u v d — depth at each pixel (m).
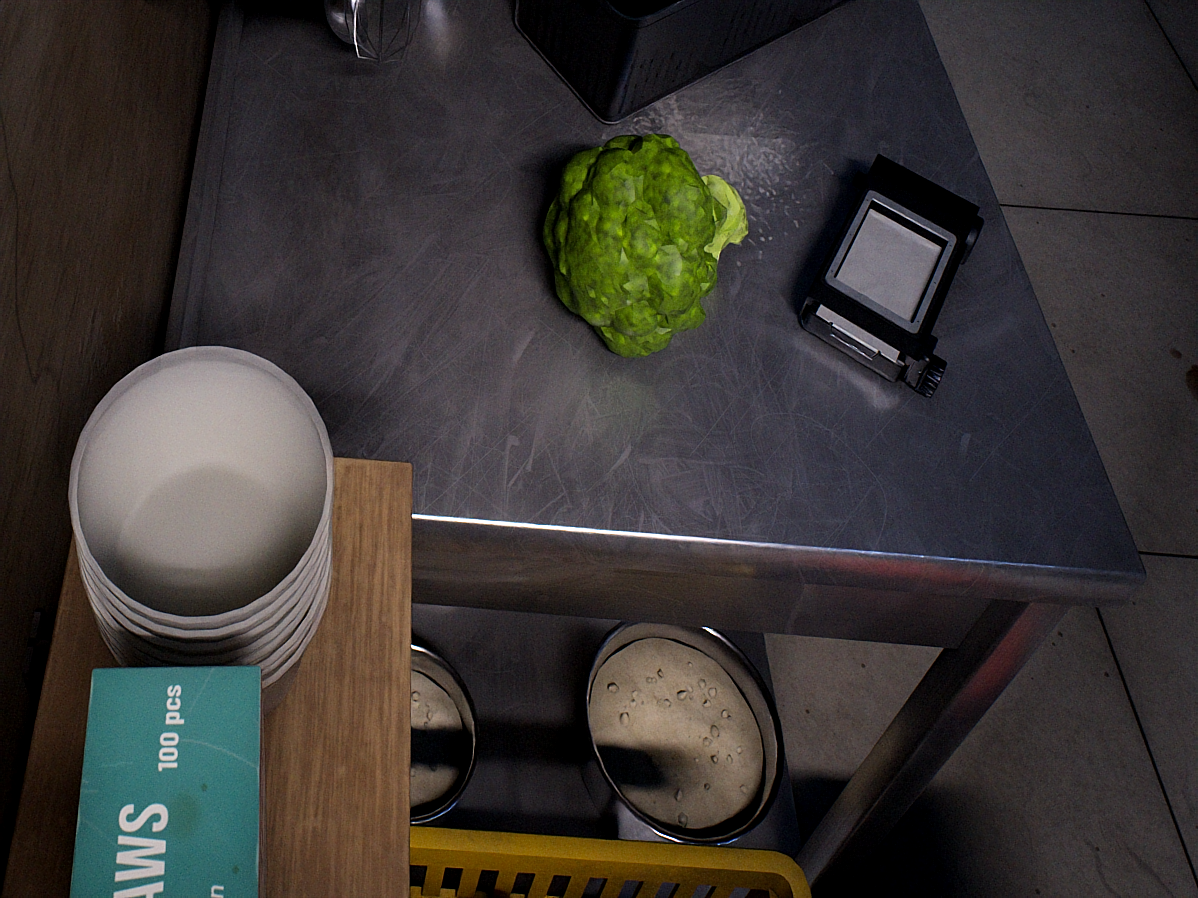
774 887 1.002
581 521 0.821
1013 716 1.609
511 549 0.837
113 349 0.677
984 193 1.018
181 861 0.342
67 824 0.457
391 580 0.521
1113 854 1.504
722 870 0.990
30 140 0.485
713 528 0.819
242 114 1.063
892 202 0.957
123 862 0.341
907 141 1.055
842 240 0.932
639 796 1.286
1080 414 0.881
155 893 0.336
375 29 1.138
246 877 0.339
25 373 0.495
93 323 0.621
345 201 1.001
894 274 0.920
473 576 0.938
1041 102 2.360
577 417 0.873
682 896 1.048
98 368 0.639
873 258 0.929
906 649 1.665
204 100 0.973
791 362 0.906
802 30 1.147
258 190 1.007
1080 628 1.688
